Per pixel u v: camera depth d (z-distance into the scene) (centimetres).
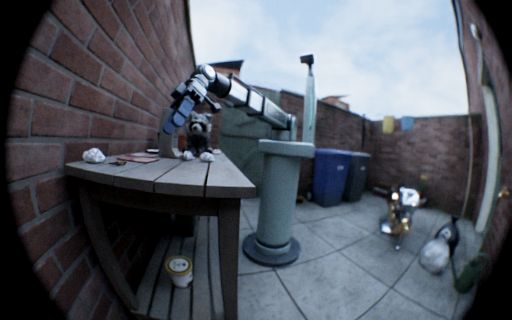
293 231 140.3
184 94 31.7
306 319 41.8
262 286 67.6
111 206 32.9
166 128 30.6
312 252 103.9
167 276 43.1
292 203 98.6
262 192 101.9
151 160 36.8
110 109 31.3
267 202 97.6
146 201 24.0
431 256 44.5
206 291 41.8
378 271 66.1
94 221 17.8
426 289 26.5
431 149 167.0
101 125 27.8
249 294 60.3
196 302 34.6
